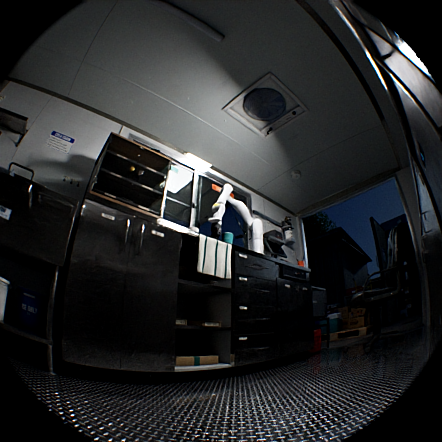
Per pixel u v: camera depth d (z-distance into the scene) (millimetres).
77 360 727
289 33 1181
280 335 1632
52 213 895
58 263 850
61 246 885
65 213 944
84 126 1647
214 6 1036
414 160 664
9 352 576
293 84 1623
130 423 417
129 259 1102
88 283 916
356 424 313
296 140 2227
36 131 1312
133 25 1129
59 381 568
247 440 372
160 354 1009
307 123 2003
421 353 683
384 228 4782
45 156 1344
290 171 2671
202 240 1393
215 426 479
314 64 1394
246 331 1429
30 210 814
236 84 1686
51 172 1358
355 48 1100
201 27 1157
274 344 1556
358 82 1422
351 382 730
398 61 253
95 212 1054
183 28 1209
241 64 1505
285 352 1605
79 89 1545
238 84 1685
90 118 1706
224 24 1179
